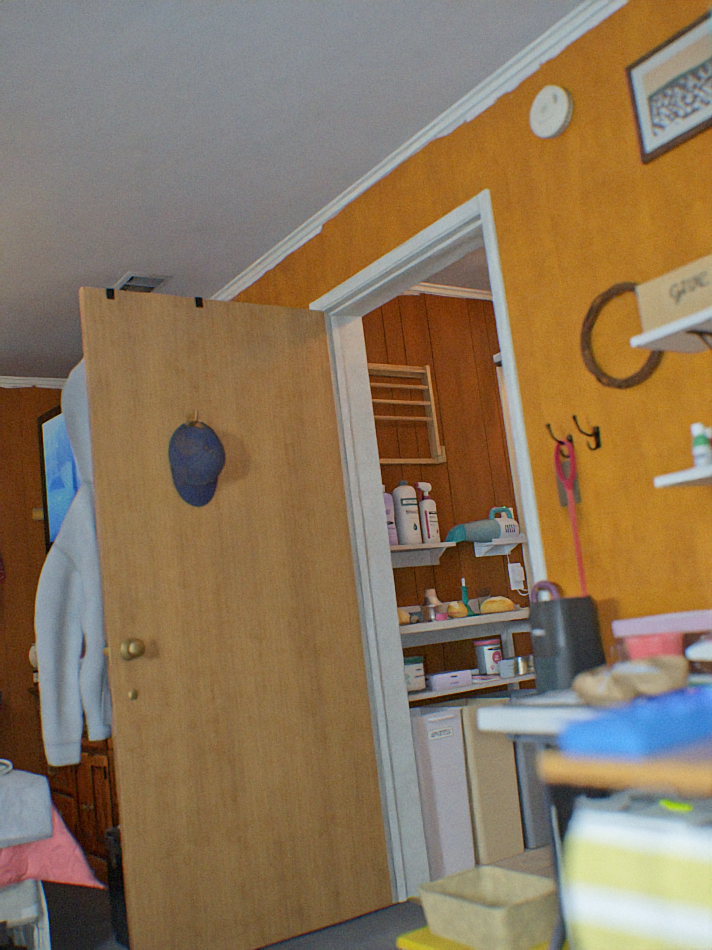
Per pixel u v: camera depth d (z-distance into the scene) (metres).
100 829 3.810
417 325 4.197
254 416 3.143
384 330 4.088
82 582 2.764
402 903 3.112
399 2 2.267
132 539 2.828
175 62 2.401
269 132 2.799
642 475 2.249
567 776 0.782
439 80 2.627
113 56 2.344
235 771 2.864
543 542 2.519
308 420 3.258
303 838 2.944
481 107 2.701
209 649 2.895
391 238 3.065
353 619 3.203
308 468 3.221
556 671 2.146
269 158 2.954
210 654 2.894
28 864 2.718
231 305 3.177
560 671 2.143
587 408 2.388
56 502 4.507
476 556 4.117
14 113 2.537
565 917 0.783
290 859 2.906
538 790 3.659
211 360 3.094
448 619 3.688
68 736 2.682
